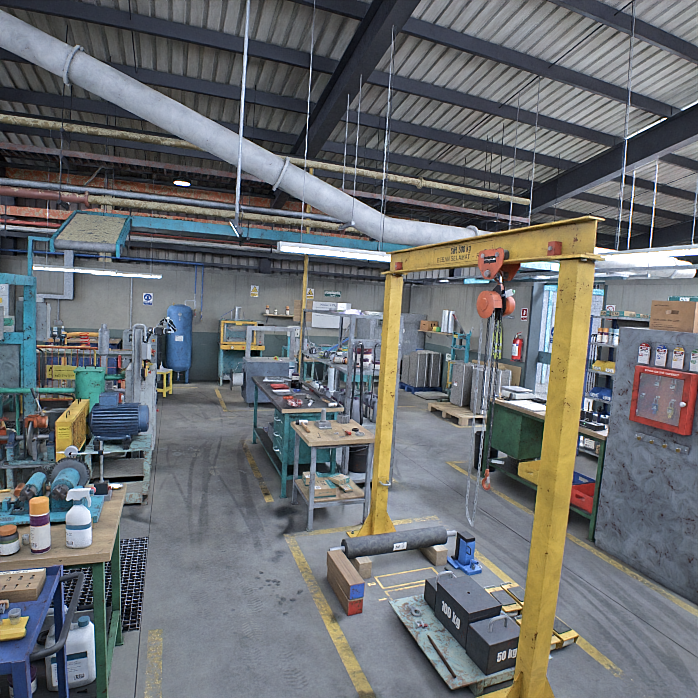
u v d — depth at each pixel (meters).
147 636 2.438
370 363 5.057
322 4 4.768
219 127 4.817
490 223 10.918
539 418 4.437
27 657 1.197
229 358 10.269
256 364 7.786
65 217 8.760
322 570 3.199
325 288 10.925
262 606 2.769
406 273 3.453
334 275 11.096
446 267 2.787
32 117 5.358
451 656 2.322
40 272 8.831
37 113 6.950
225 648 2.400
